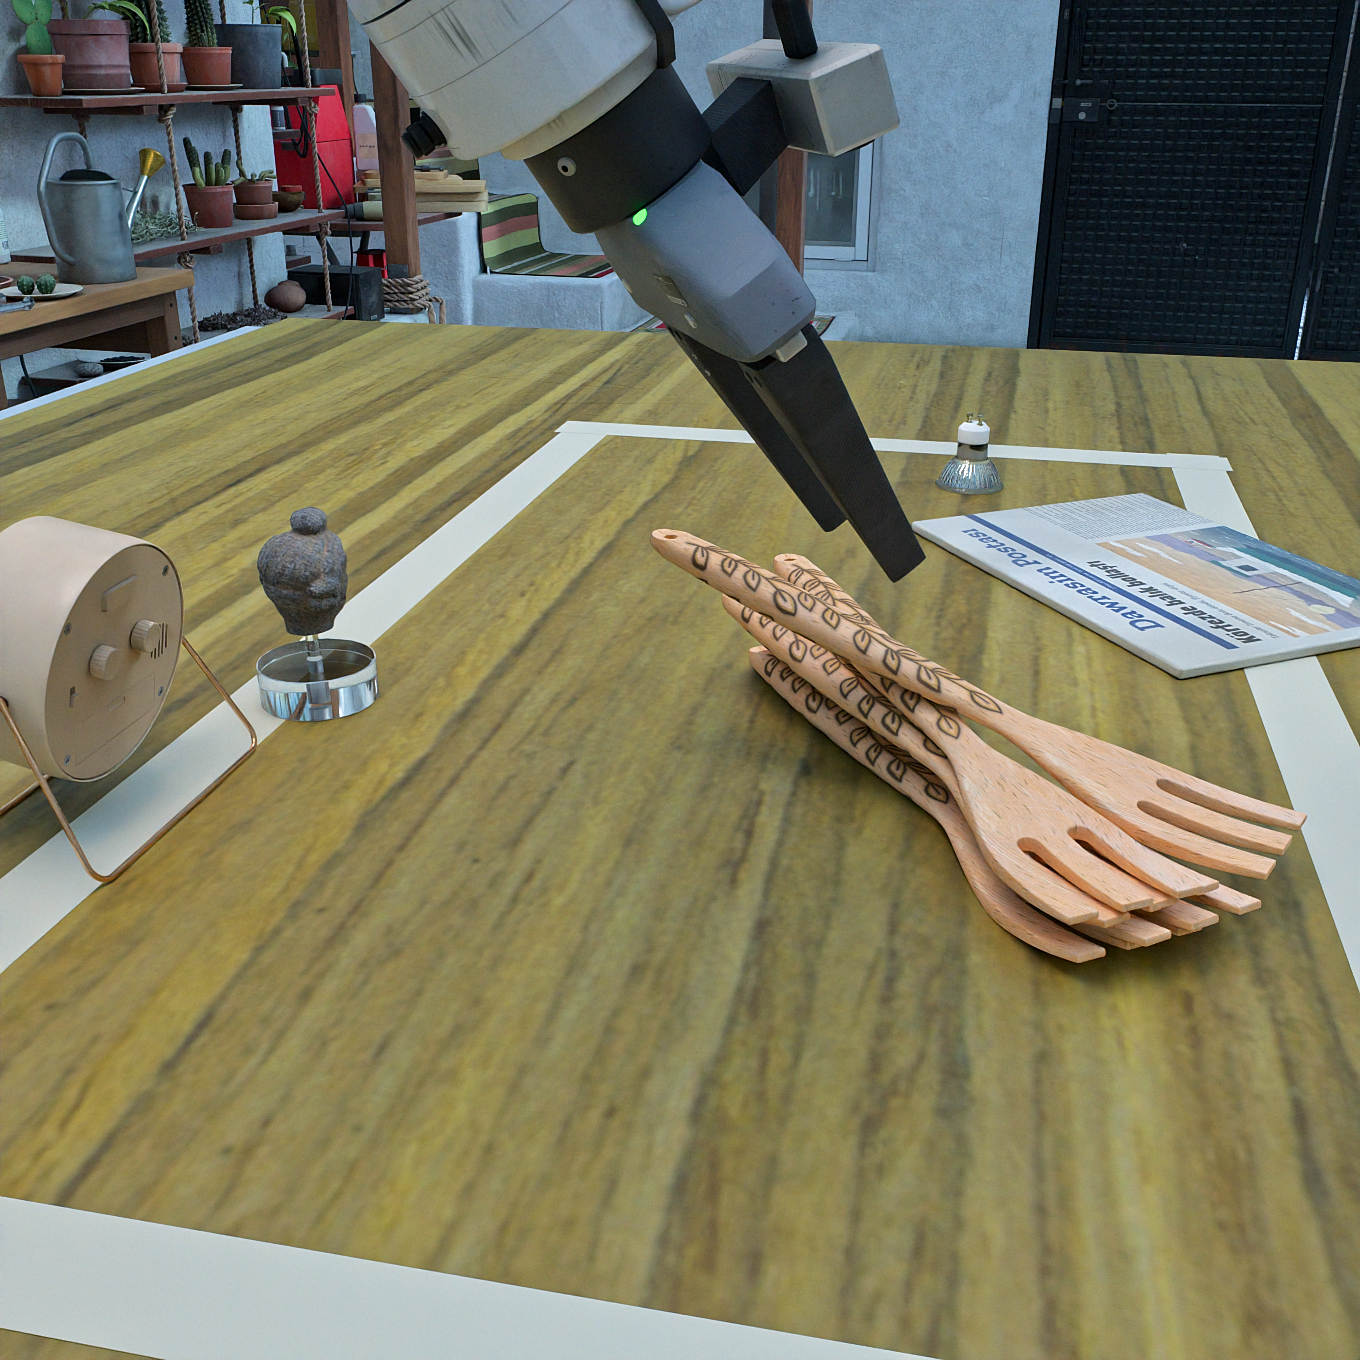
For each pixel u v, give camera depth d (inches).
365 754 25.64
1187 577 33.65
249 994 19.08
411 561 35.39
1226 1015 18.73
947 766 22.81
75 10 117.99
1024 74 221.87
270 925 20.60
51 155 93.41
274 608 32.38
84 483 41.75
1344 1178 16.01
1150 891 19.65
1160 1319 14.22
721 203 16.85
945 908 21.06
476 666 29.35
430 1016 18.66
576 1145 16.46
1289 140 217.32
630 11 15.62
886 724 23.91
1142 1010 18.82
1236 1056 17.96
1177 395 53.07
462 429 47.91
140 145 127.87
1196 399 52.46
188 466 43.51
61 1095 17.22
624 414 49.99
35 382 115.67
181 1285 14.55
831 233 249.44
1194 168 222.08
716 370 20.54
